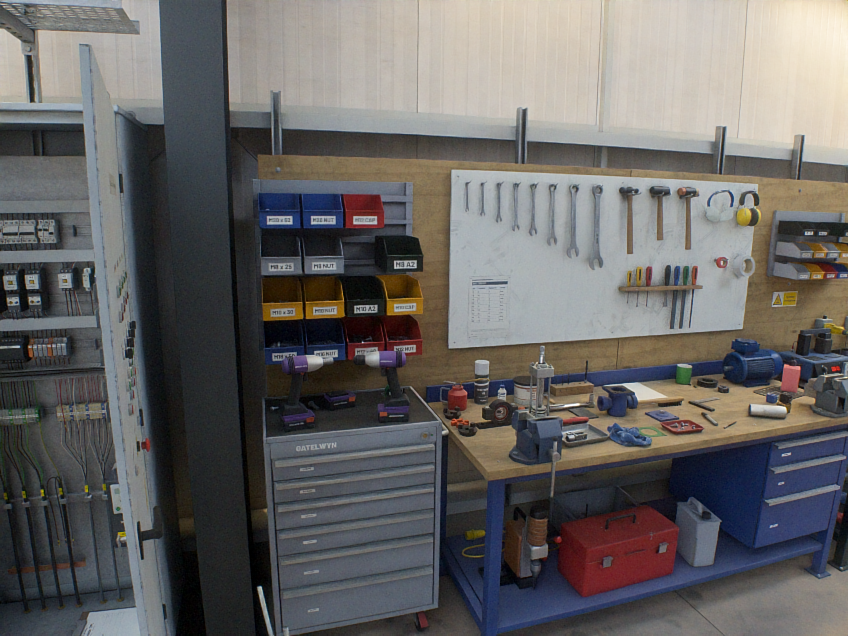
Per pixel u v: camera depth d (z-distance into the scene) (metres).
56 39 2.141
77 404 2.139
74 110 1.615
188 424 1.942
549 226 2.612
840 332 3.171
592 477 3.133
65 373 2.127
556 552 2.623
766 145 3.255
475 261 2.536
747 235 2.973
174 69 1.720
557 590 2.350
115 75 2.230
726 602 2.501
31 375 2.083
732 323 3.056
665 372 2.986
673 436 2.226
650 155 3.035
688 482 2.874
